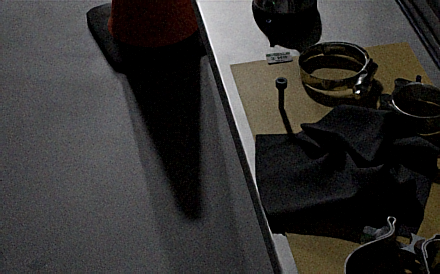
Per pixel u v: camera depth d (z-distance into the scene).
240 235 2.334
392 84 1.156
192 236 2.337
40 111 2.750
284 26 1.267
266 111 1.124
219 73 1.190
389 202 0.979
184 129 2.663
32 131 2.680
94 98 2.790
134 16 2.905
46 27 3.097
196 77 2.853
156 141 2.626
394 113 1.073
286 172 1.033
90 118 2.716
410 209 0.985
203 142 2.616
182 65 2.904
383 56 1.202
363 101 1.132
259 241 2.316
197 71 2.877
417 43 1.225
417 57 1.201
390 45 1.221
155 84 2.833
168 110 2.733
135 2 2.883
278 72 1.184
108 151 2.600
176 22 2.931
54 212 2.421
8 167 2.563
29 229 2.376
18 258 2.300
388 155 1.044
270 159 1.054
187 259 2.278
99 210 2.421
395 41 1.231
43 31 3.079
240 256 2.280
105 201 2.446
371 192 0.972
